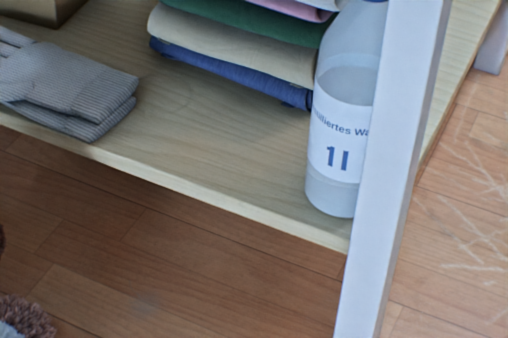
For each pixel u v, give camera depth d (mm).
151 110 985
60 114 956
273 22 937
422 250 1053
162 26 970
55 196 1095
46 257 1021
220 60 1001
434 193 1126
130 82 975
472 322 976
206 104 997
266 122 978
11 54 1008
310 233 870
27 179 1115
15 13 1103
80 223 1063
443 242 1064
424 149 956
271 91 981
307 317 974
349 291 866
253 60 943
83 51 1063
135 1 1149
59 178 1119
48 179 1117
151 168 918
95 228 1058
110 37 1087
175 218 1076
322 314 977
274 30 934
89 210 1080
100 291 988
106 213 1077
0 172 1122
